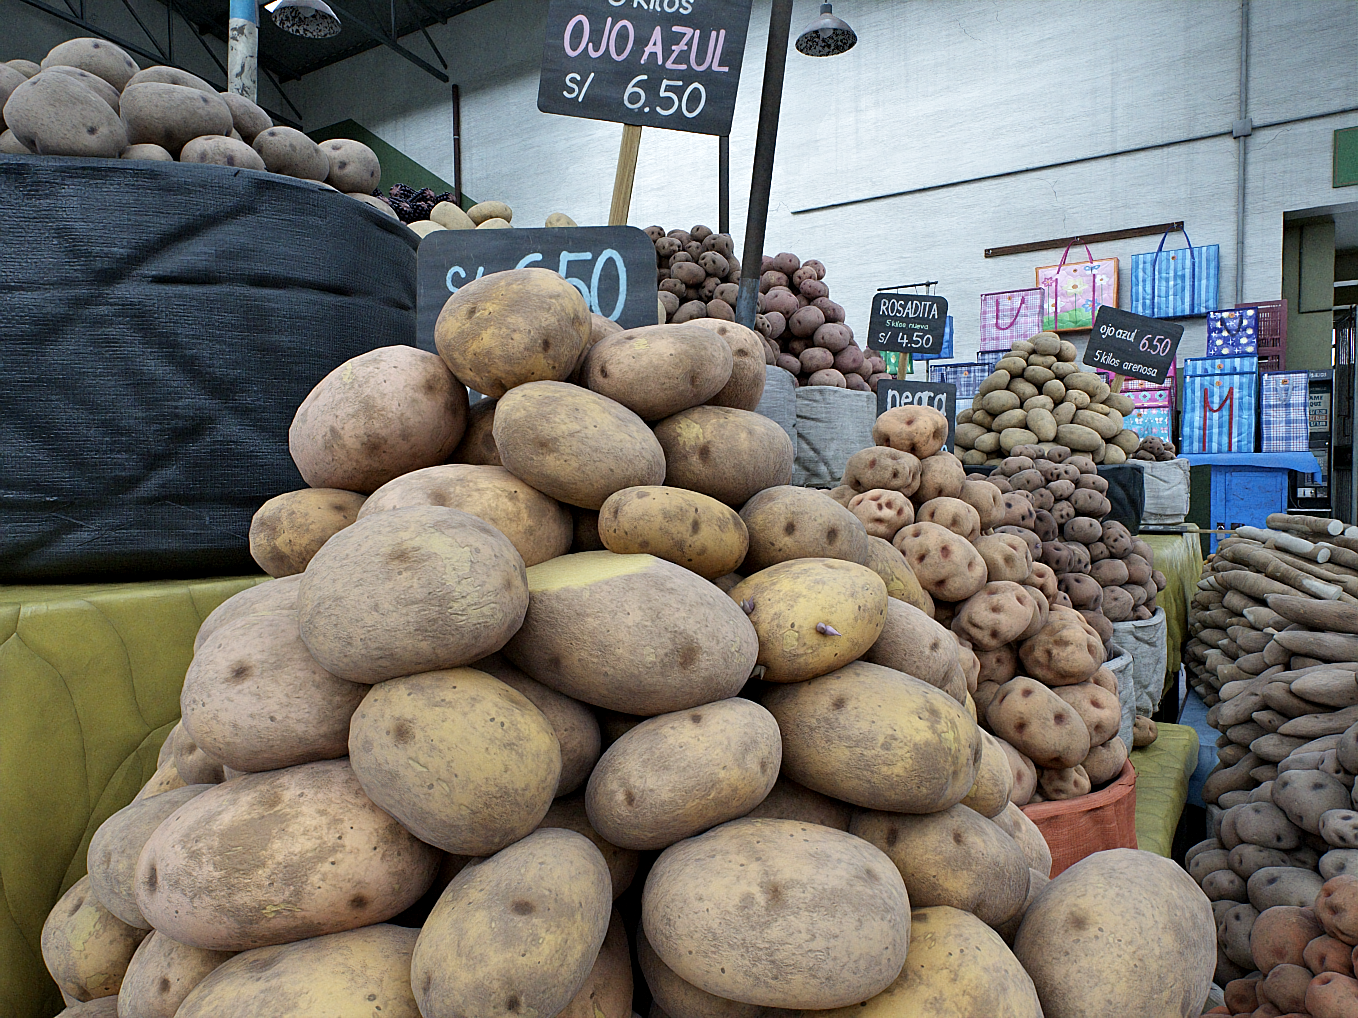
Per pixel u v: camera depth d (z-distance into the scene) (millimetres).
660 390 459
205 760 453
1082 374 2646
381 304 855
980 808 451
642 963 399
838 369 2256
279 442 766
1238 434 6005
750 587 423
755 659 391
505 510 416
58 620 639
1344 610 1452
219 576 782
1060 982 379
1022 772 860
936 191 8389
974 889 397
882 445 1047
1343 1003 553
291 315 760
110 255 695
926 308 2946
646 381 456
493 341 445
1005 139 8046
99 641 661
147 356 709
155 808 423
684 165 9836
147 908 355
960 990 348
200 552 747
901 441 1022
